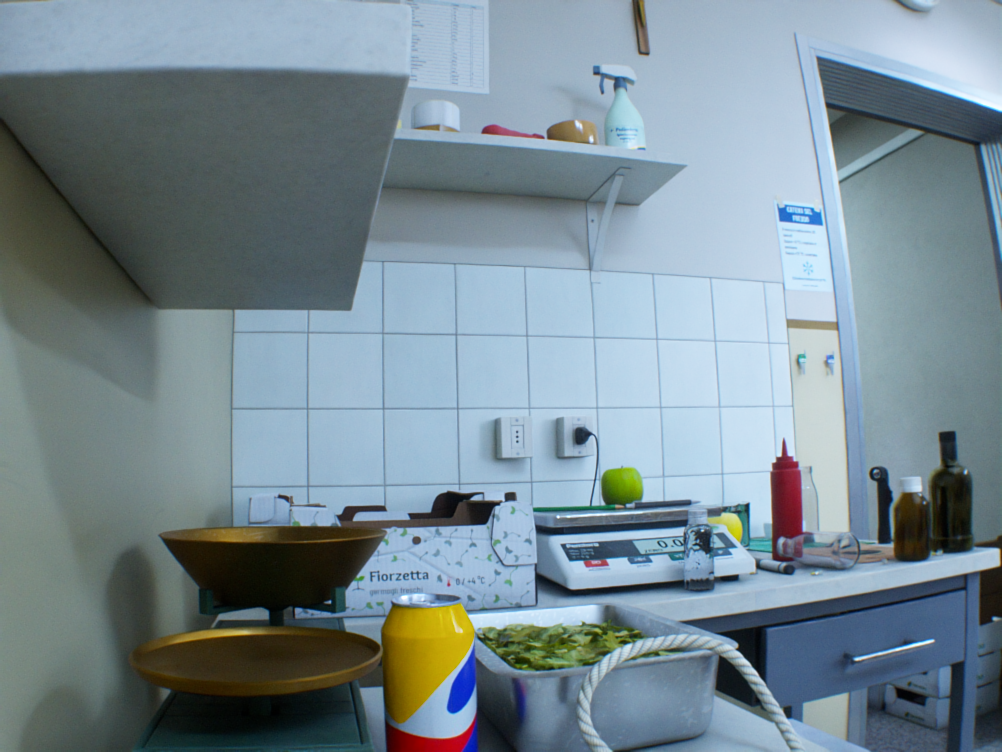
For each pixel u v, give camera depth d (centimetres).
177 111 31.6
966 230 308.4
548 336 156.9
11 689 31.3
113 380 54.8
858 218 386.5
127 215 44.1
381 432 146.1
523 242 157.9
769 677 95.8
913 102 208.3
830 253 177.6
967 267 309.2
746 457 164.8
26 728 32.5
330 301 70.2
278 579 53.4
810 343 172.9
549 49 165.6
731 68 178.0
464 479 148.8
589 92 166.6
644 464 158.5
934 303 331.9
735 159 174.2
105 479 52.1
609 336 160.1
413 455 147.0
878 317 373.6
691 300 166.1
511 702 51.6
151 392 68.9
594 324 159.6
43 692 35.7
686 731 52.6
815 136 181.2
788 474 119.6
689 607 90.9
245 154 37.0
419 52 157.6
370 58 30.1
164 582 72.2
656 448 159.6
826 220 178.5
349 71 29.8
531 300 156.8
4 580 32.1
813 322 173.9
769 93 180.0
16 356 34.7
